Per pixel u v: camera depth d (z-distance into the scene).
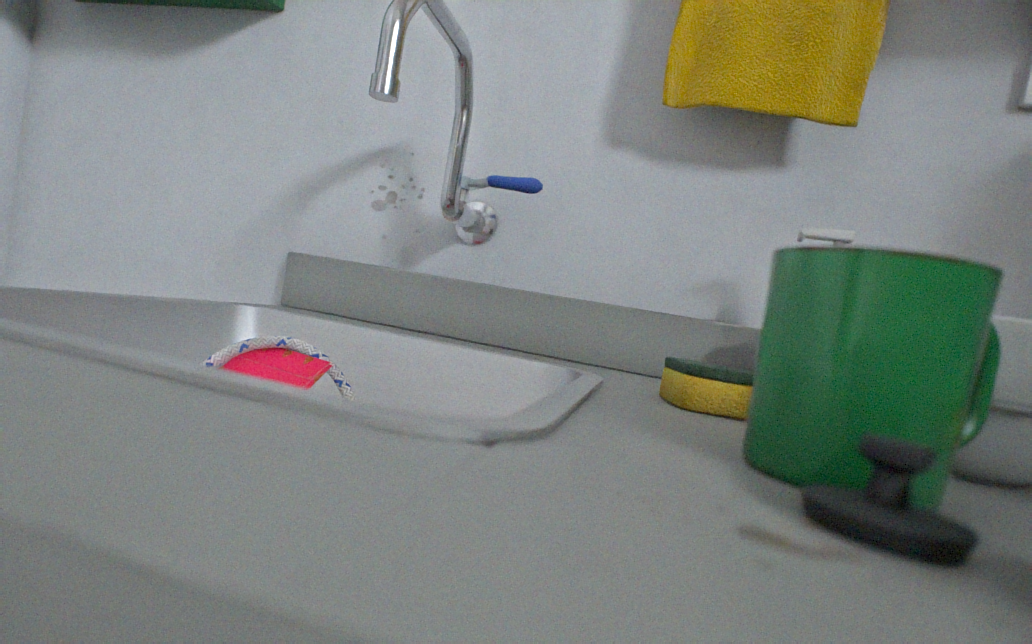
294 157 0.786
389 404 0.569
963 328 0.209
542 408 0.285
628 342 0.647
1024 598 0.149
